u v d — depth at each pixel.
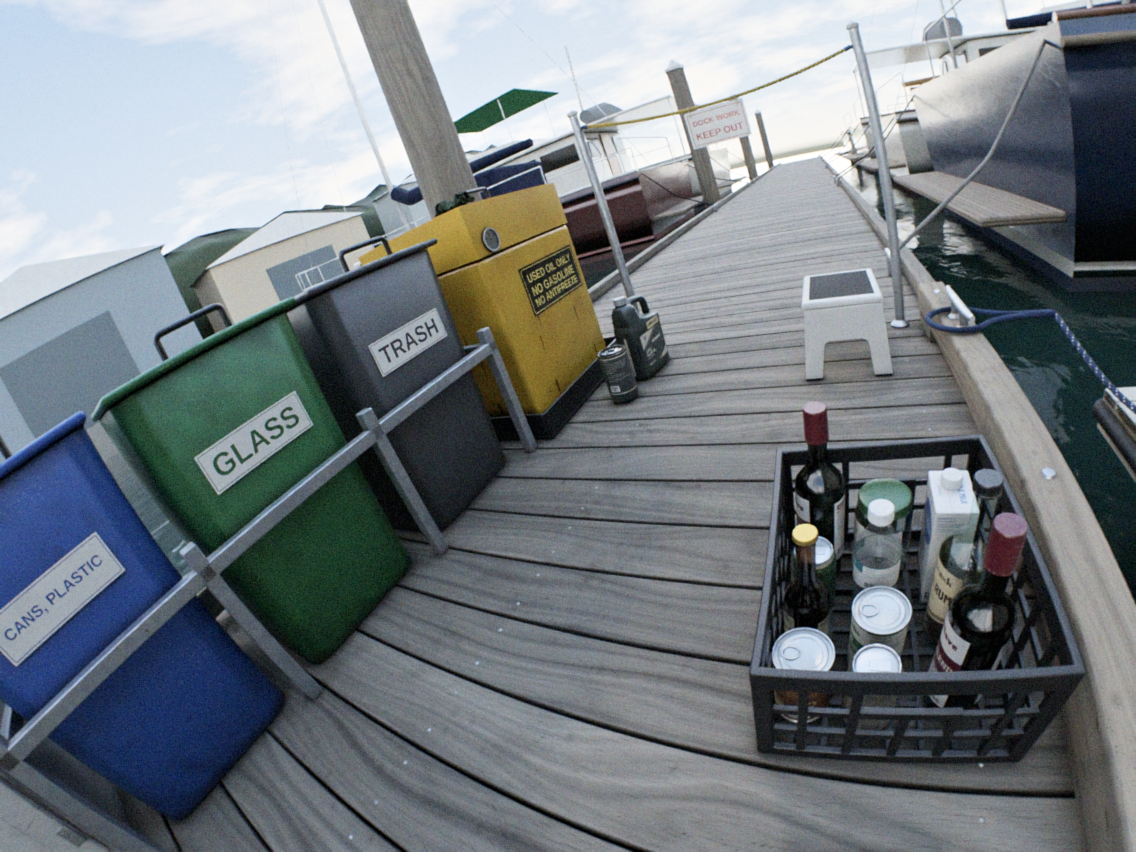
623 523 0.999
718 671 0.620
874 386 1.103
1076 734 0.276
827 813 0.394
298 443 0.859
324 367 0.999
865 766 0.421
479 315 1.382
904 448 0.604
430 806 0.550
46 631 0.440
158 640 0.596
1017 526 0.302
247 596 0.783
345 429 1.110
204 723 0.637
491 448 1.360
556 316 1.590
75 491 0.506
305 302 0.901
